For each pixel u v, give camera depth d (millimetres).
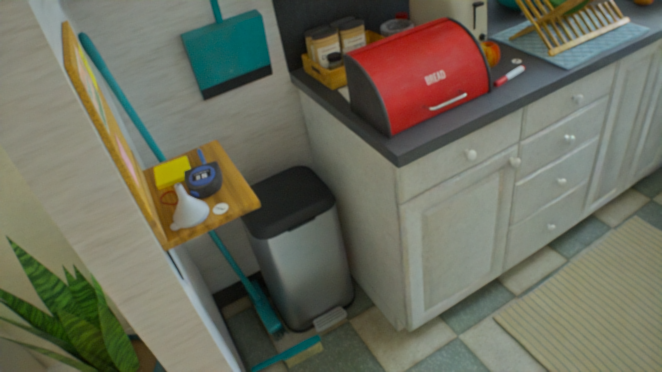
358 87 1178
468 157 1218
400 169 1153
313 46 1429
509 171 1403
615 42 1375
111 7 1182
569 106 1393
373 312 1830
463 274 1587
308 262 1601
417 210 1268
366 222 1526
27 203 1326
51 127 603
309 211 1487
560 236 1975
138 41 1263
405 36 1215
